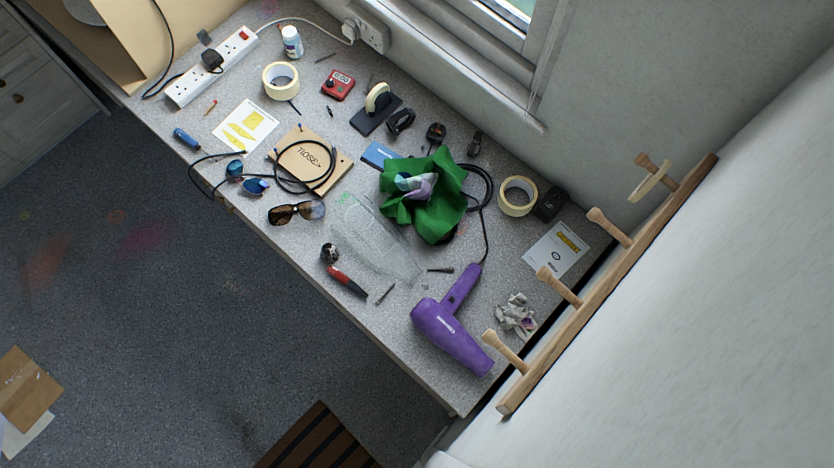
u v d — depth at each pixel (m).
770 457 0.168
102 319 2.337
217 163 1.560
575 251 1.471
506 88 1.389
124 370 2.268
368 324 1.411
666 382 0.304
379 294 1.436
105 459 2.158
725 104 0.939
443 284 1.444
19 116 2.295
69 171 2.561
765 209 0.397
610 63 1.055
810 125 0.477
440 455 1.208
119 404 2.225
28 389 2.238
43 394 2.234
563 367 0.687
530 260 1.464
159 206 2.503
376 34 1.540
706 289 0.375
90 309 2.351
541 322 1.411
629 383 0.368
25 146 2.408
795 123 0.546
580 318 0.809
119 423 2.201
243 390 2.241
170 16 1.552
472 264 1.425
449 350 1.335
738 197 0.518
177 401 2.228
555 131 1.343
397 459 2.155
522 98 1.379
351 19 1.578
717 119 0.974
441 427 2.192
